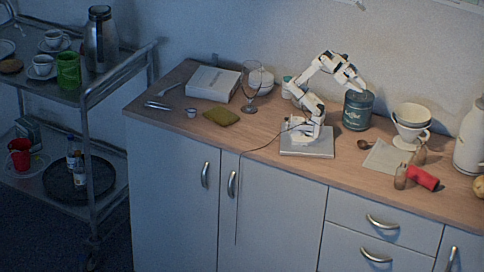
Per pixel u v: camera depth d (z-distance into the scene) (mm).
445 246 2381
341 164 2528
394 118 2616
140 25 3140
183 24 3034
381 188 2429
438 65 2601
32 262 3307
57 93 2877
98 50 2904
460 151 2486
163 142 2740
